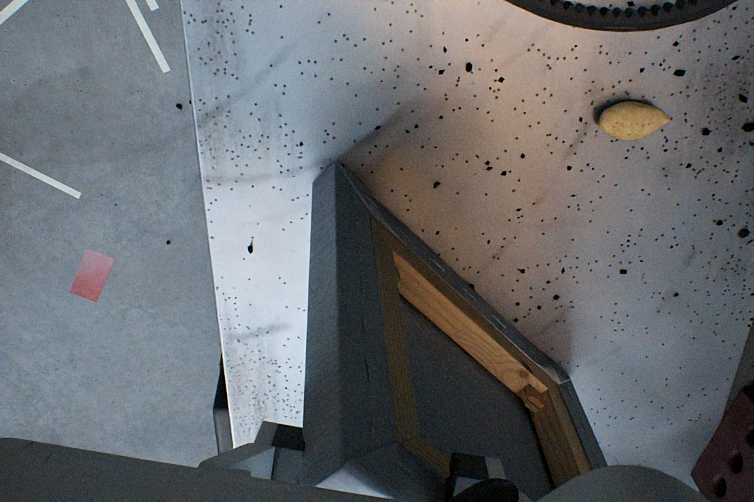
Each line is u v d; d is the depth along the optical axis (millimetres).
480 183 381
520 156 374
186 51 339
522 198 387
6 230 1282
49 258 1314
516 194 385
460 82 354
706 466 482
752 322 439
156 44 1140
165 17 1121
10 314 1368
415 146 369
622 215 395
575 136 371
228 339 420
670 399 464
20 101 1172
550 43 347
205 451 1566
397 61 347
